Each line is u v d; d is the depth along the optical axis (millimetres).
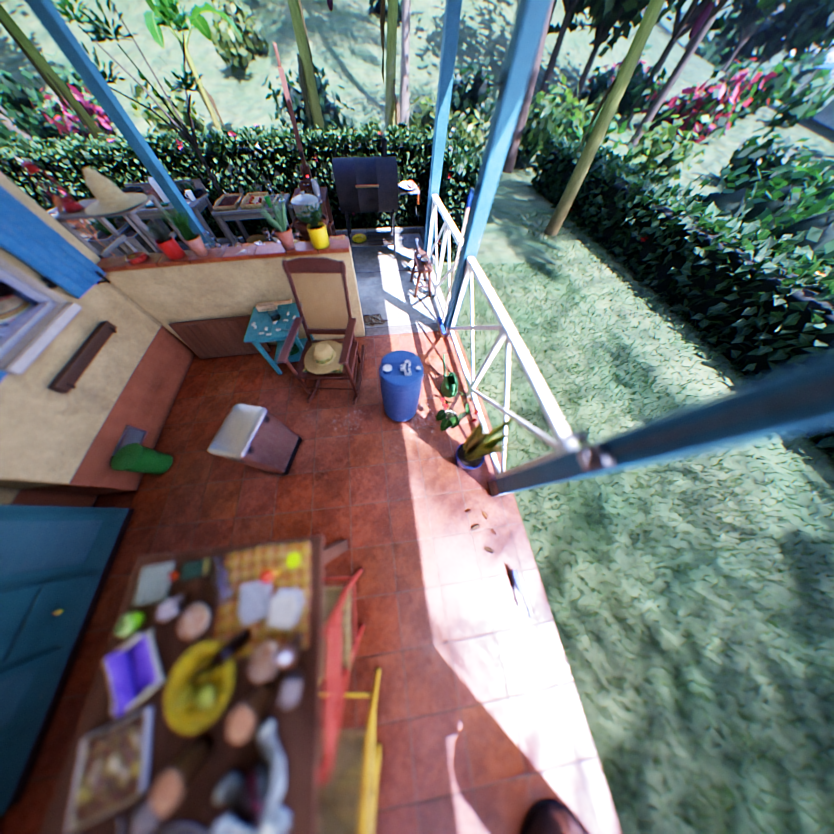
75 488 1433
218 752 644
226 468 1819
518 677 1239
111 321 1653
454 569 1508
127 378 1735
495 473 1730
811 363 351
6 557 1029
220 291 1861
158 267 1617
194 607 793
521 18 858
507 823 982
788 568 1517
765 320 2276
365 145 2986
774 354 2237
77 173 2803
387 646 1304
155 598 822
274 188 3213
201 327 2111
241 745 653
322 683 1218
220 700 688
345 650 979
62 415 1338
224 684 707
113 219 2861
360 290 3036
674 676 1234
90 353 1469
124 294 1753
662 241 3087
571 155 4243
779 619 1366
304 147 2886
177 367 2200
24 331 1247
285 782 619
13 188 1199
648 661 1258
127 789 595
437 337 2601
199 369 2330
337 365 1774
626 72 2465
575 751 1095
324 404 2136
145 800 594
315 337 2504
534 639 1324
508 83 998
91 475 1447
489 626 1356
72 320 1424
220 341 2261
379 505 1707
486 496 1749
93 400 1503
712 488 1761
